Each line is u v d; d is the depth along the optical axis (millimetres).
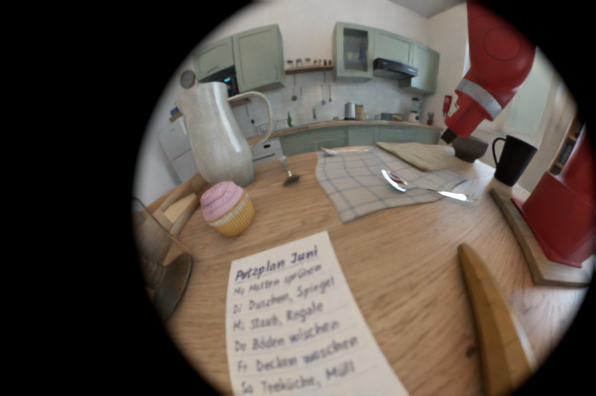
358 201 147
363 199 150
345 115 1350
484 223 122
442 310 63
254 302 59
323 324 58
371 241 108
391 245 105
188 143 502
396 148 318
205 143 90
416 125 1433
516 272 70
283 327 52
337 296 72
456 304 64
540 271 53
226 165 128
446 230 116
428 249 100
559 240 51
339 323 59
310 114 1401
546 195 71
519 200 136
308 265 87
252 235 104
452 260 91
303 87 1127
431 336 51
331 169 213
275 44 507
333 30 707
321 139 1217
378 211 136
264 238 103
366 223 123
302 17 462
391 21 713
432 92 1397
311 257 93
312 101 1295
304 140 1151
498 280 70
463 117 124
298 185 177
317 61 957
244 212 106
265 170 233
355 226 120
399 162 243
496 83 61
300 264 87
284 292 69
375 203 144
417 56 982
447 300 67
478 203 153
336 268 87
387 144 338
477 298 54
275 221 121
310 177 195
